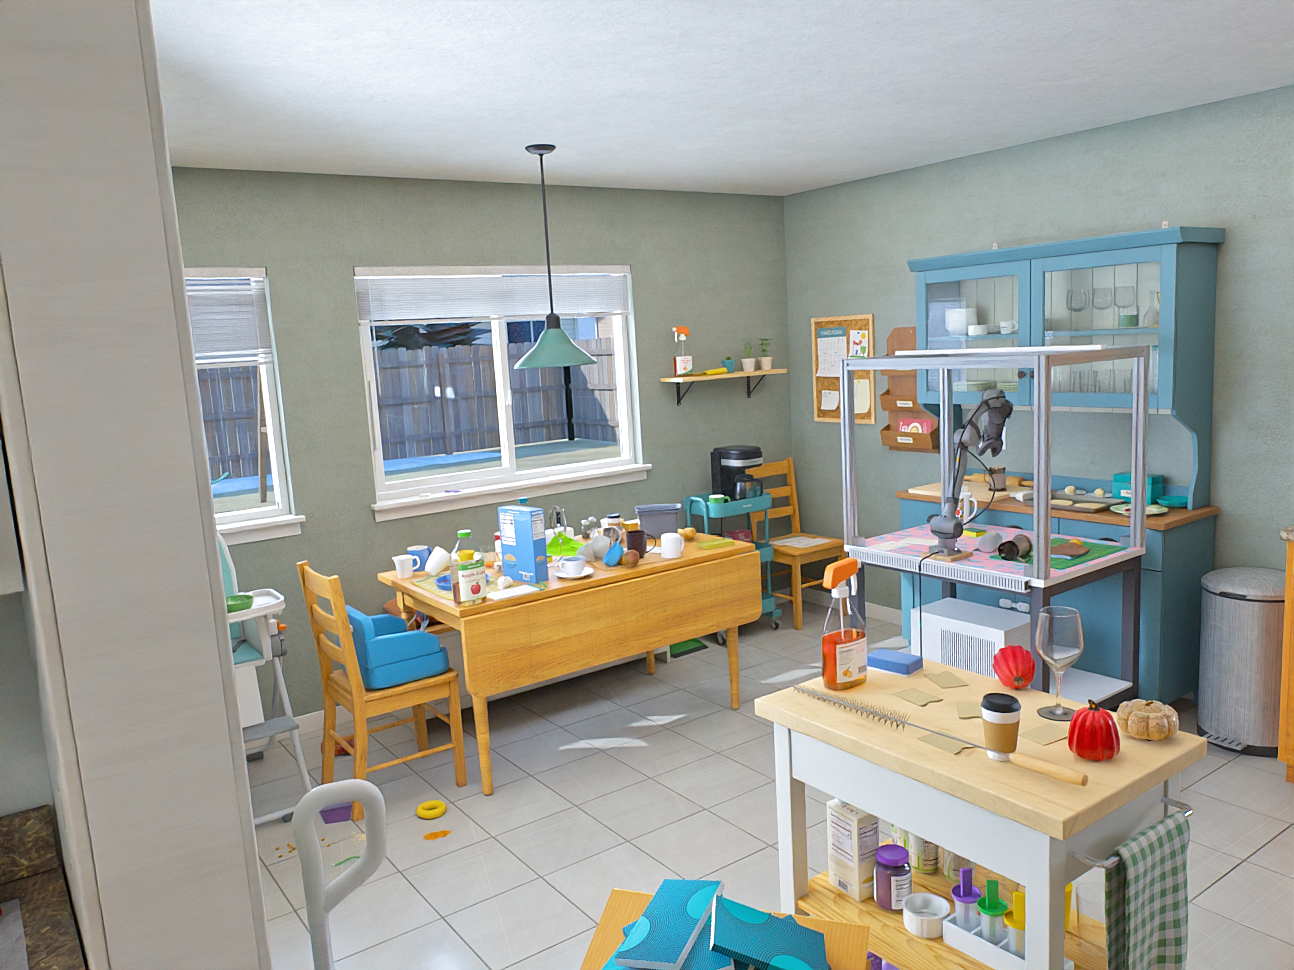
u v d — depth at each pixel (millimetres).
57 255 791
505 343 4874
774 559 5554
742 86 3141
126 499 836
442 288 4597
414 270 4488
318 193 4207
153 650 860
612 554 3922
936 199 4892
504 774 3840
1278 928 2620
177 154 3661
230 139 3466
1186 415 3831
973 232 4746
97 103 798
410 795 3706
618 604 3815
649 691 4651
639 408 5288
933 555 3711
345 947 2777
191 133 3342
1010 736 1674
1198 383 3864
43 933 1316
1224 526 3983
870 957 2144
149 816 870
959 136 4210
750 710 4345
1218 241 3801
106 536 830
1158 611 3807
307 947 2787
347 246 4299
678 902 1781
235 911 922
